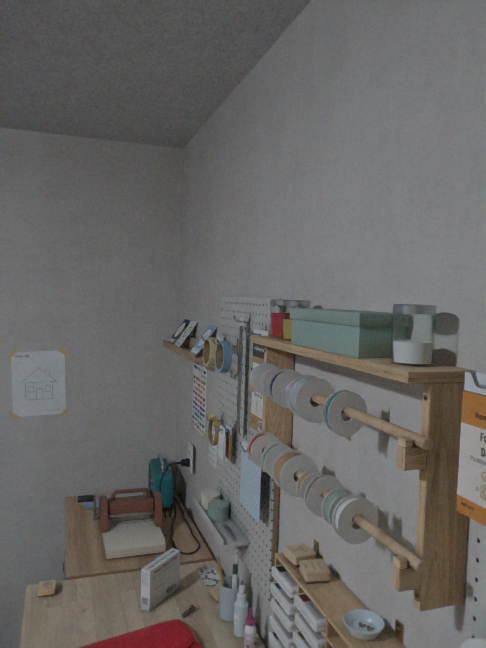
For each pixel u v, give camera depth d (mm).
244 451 1393
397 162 899
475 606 688
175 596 1616
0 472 2313
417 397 842
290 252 1312
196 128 2175
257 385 1204
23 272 2296
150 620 1494
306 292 1224
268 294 1447
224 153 1851
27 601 1568
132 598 1599
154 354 2494
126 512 1979
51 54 1534
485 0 716
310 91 1216
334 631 940
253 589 1532
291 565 1111
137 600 1590
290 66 1324
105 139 2368
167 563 1601
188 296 2344
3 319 2282
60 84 1754
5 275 2275
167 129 2199
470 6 742
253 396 1426
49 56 1547
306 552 1118
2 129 2239
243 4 1242
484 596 674
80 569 1758
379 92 952
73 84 1751
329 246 1122
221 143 1887
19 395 2318
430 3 823
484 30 717
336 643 920
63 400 2377
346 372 1050
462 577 734
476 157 728
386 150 930
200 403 2121
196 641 1373
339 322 873
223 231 1852
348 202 1050
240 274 1673
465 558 734
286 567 1103
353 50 1039
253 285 1560
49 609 1532
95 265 2388
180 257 2507
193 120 2076
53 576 2408
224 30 1366
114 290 2420
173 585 1635
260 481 1333
